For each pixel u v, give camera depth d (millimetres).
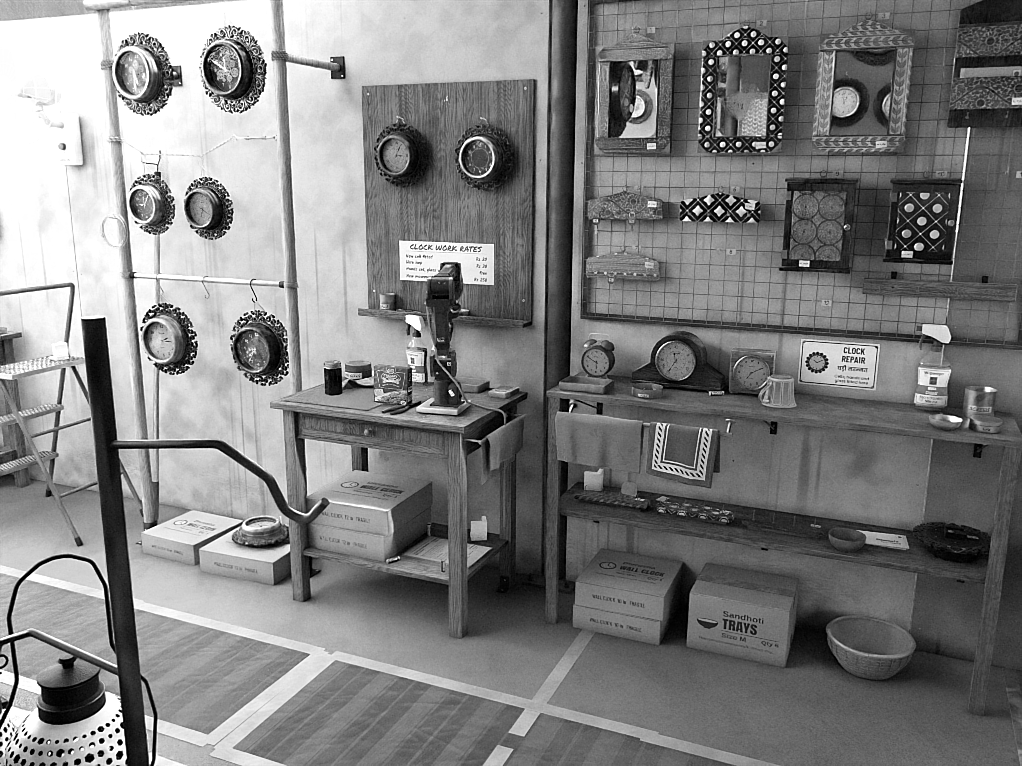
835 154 2749
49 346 4326
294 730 2512
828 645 2994
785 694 2707
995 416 2662
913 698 2690
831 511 2979
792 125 2781
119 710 1037
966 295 2650
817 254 2738
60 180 4072
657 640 2983
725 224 2925
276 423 3857
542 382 3308
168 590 3359
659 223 3011
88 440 4352
